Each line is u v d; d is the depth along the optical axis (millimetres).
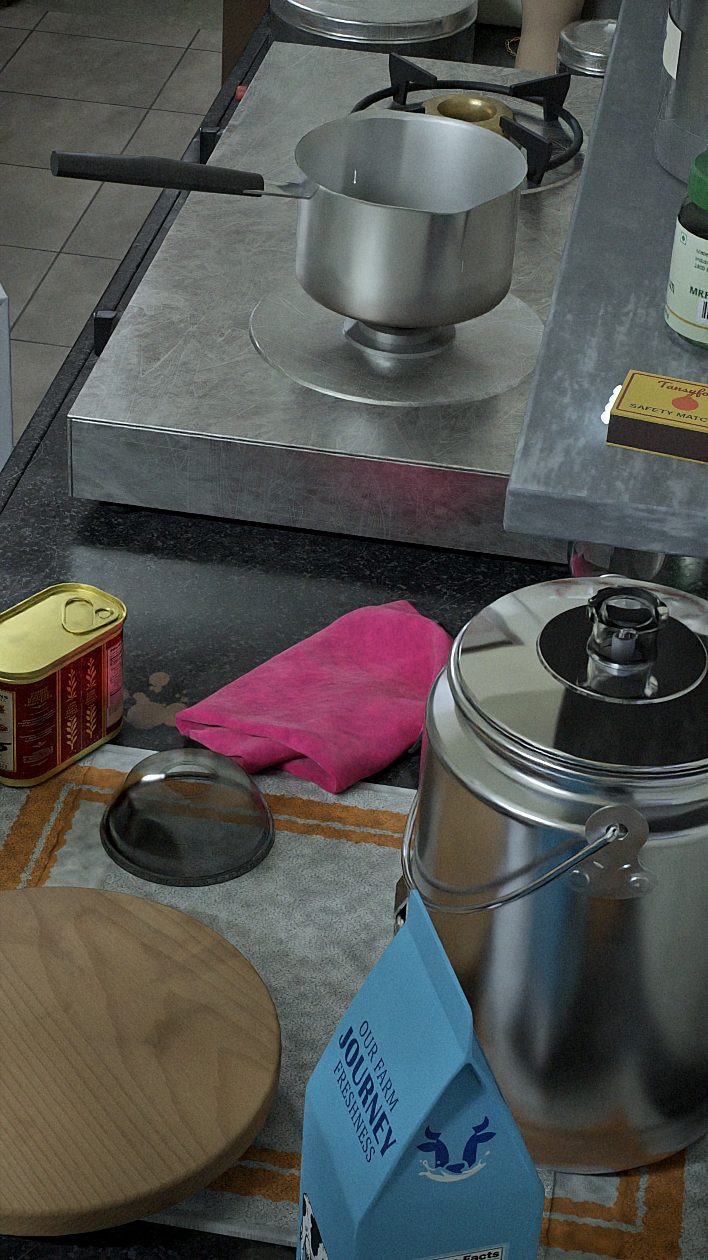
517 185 1662
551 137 2066
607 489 926
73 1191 1135
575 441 955
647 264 1087
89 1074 1197
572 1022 1145
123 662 1558
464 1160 972
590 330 1032
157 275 1819
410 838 1210
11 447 2001
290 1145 1220
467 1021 929
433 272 1653
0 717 1413
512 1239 1004
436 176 1774
